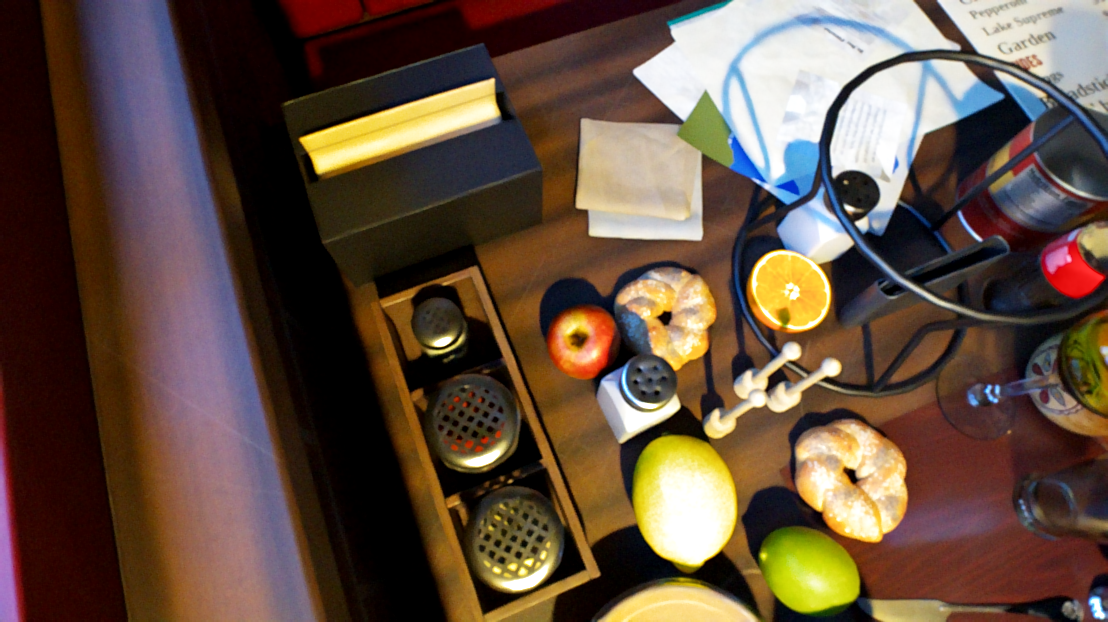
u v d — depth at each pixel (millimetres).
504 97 520
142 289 269
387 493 484
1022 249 559
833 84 629
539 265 555
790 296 514
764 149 600
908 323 542
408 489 485
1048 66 645
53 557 202
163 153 293
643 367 424
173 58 314
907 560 472
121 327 262
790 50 644
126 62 312
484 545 382
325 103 505
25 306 233
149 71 311
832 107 402
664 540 423
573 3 1049
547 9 1043
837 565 413
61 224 277
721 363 526
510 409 412
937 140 611
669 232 559
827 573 410
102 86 307
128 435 246
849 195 475
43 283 249
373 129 494
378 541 485
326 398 490
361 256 498
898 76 635
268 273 458
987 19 666
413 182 479
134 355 258
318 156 499
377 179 480
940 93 630
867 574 468
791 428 507
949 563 471
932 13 671
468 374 422
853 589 416
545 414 508
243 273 281
